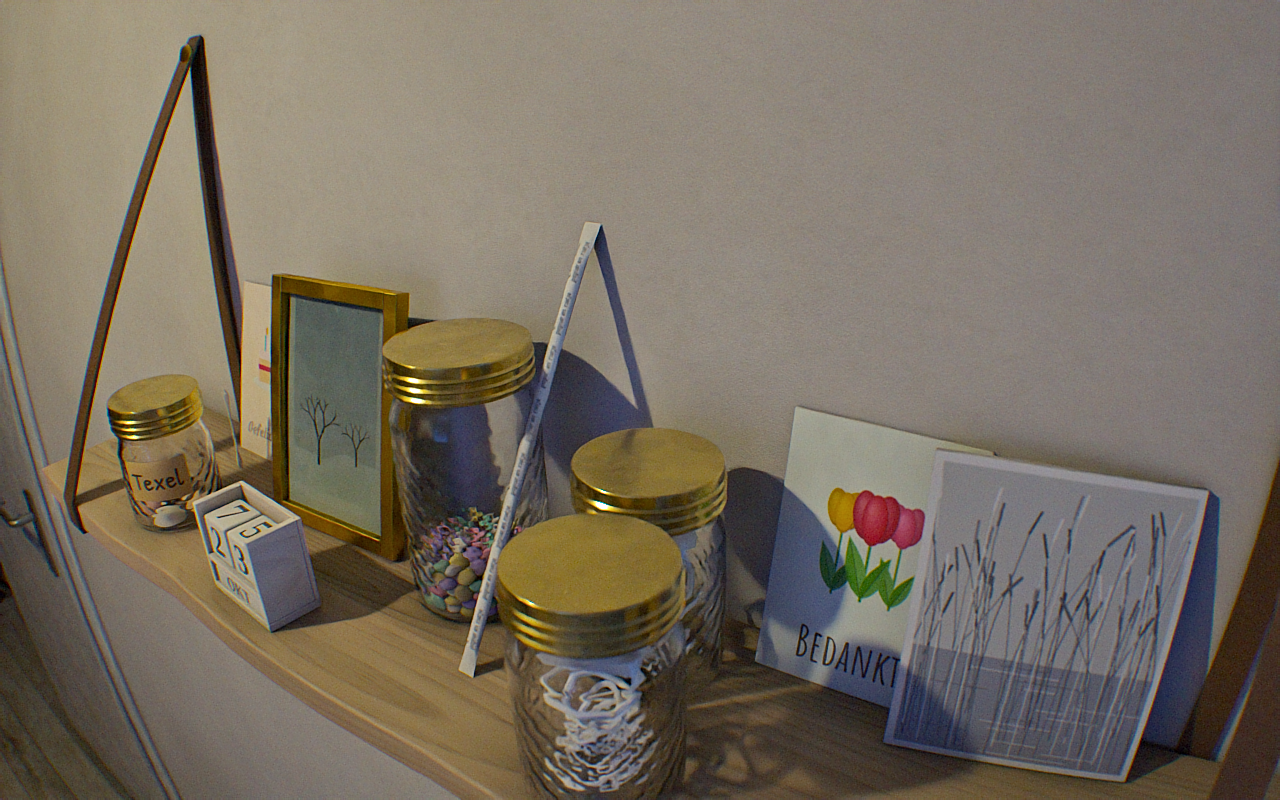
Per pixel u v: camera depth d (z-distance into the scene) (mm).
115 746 1836
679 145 456
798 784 409
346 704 463
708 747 436
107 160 843
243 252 723
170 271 817
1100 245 355
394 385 484
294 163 643
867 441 448
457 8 506
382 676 486
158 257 825
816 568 470
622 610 337
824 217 425
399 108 561
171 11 688
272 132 648
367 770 943
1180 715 393
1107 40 322
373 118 578
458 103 531
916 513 437
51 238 1019
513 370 488
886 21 374
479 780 414
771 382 473
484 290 570
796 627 480
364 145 591
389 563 595
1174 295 342
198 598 549
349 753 954
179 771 1563
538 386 496
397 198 589
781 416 477
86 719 1983
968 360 408
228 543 526
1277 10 272
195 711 1287
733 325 475
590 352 537
